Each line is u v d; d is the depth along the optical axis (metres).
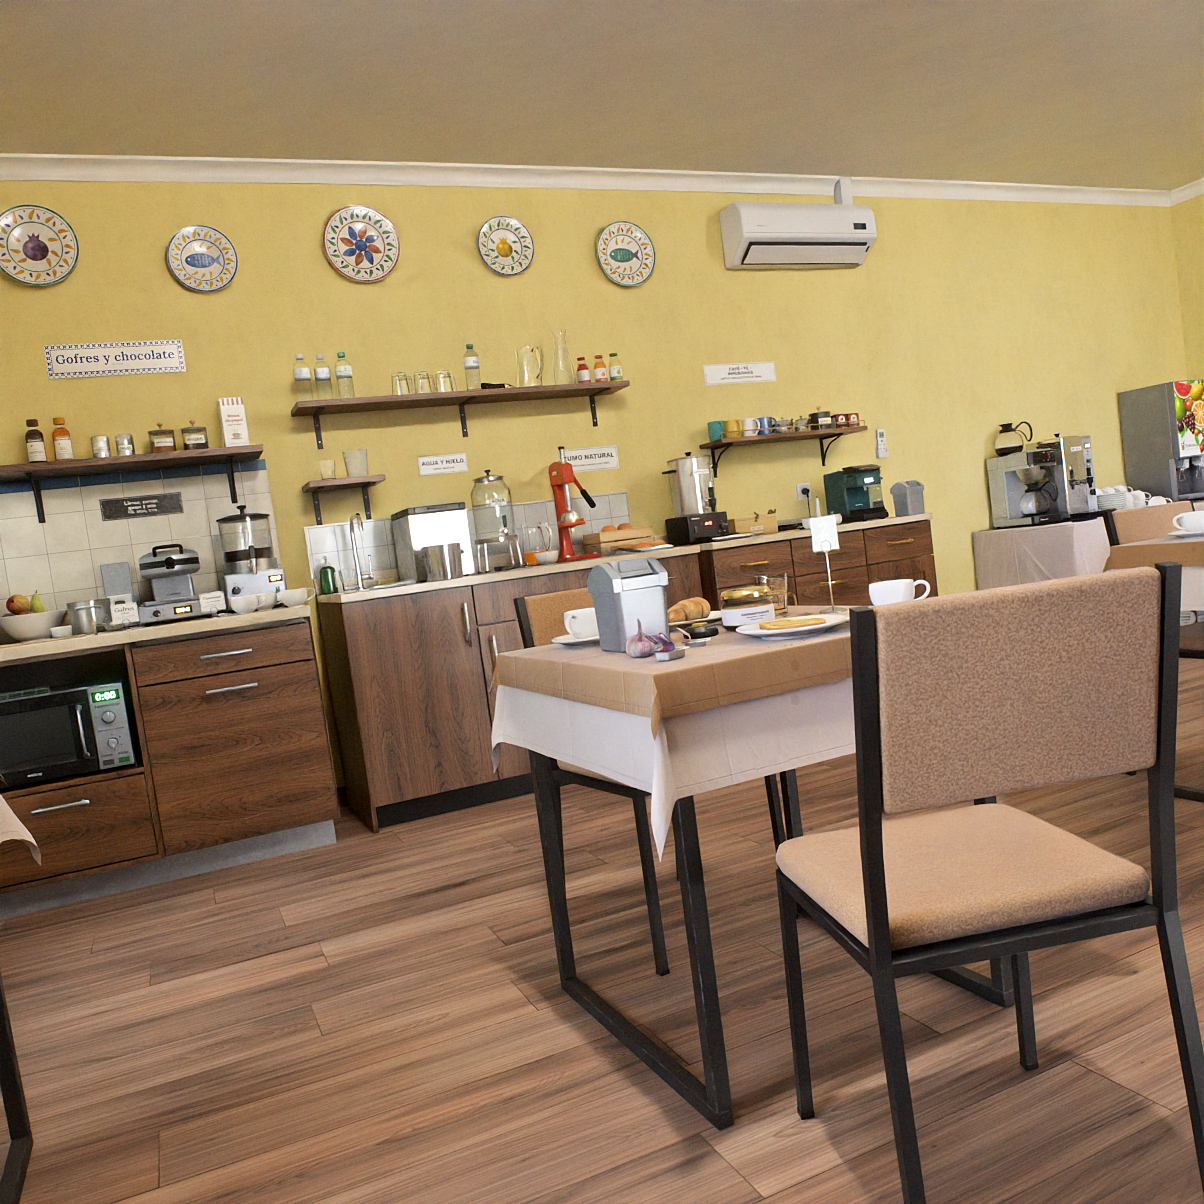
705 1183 1.465
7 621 3.519
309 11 3.029
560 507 4.525
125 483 3.906
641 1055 1.830
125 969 2.641
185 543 3.996
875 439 5.367
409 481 4.362
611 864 2.998
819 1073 1.719
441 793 3.871
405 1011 2.177
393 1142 1.678
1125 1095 1.535
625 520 4.770
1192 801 2.852
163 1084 1.980
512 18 3.229
